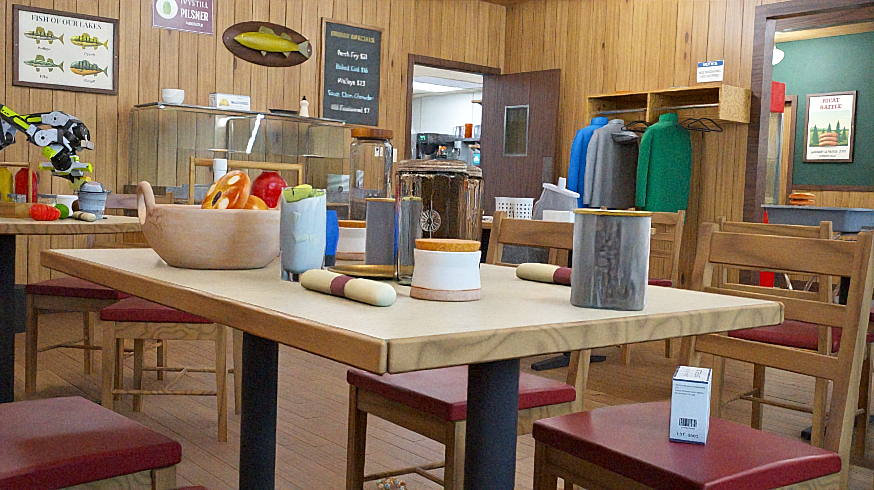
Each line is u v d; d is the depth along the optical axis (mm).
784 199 9485
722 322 1209
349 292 1128
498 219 2386
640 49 6993
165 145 6200
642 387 4199
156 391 3016
